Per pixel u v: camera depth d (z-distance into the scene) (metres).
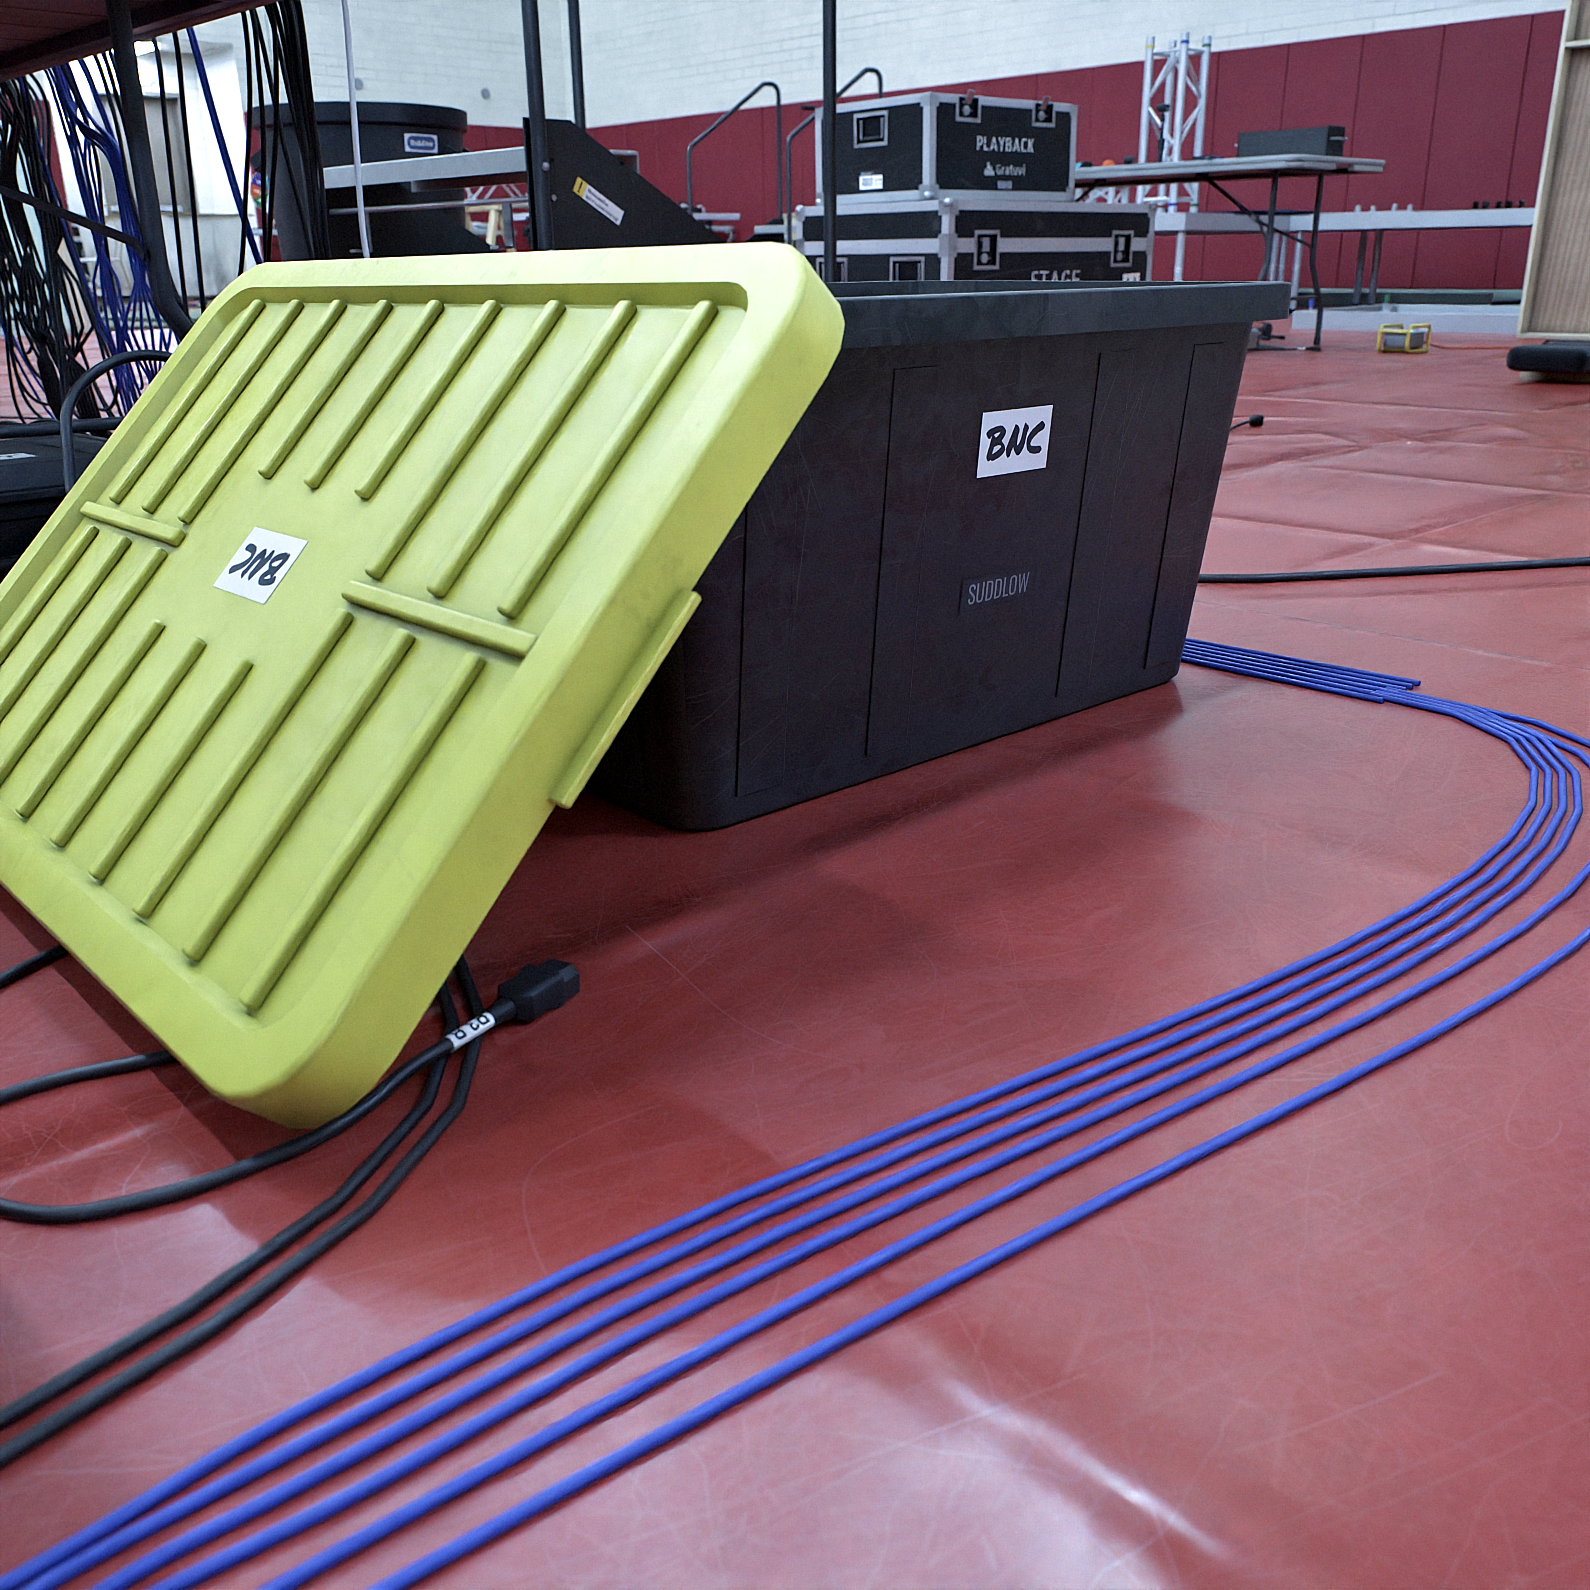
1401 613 1.623
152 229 1.764
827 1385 0.522
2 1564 0.454
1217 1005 0.777
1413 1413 0.506
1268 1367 0.527
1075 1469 0.484
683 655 0.959
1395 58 10.748
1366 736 1.213
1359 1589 0.439
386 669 0.755
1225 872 0.950
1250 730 1.232
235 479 1.012
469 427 0.834
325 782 0.742
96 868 0.821
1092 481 1.176
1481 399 3.940
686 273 0.773
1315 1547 0.454
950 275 4.783
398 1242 0.601
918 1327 0.549
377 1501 0.475
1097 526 1.201
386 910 0.638
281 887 0.716
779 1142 0.666
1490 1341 0.539
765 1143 0.665
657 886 0.940
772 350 0.694
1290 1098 0.695
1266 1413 0.507
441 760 0.693
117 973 0.742
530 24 2.739
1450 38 10.444
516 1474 0.485
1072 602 1.213
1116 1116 0.682
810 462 0.963
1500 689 1.338
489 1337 0.547
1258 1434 0.498
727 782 1.012
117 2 1.679
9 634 1.089
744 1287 0.570
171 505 1.056
